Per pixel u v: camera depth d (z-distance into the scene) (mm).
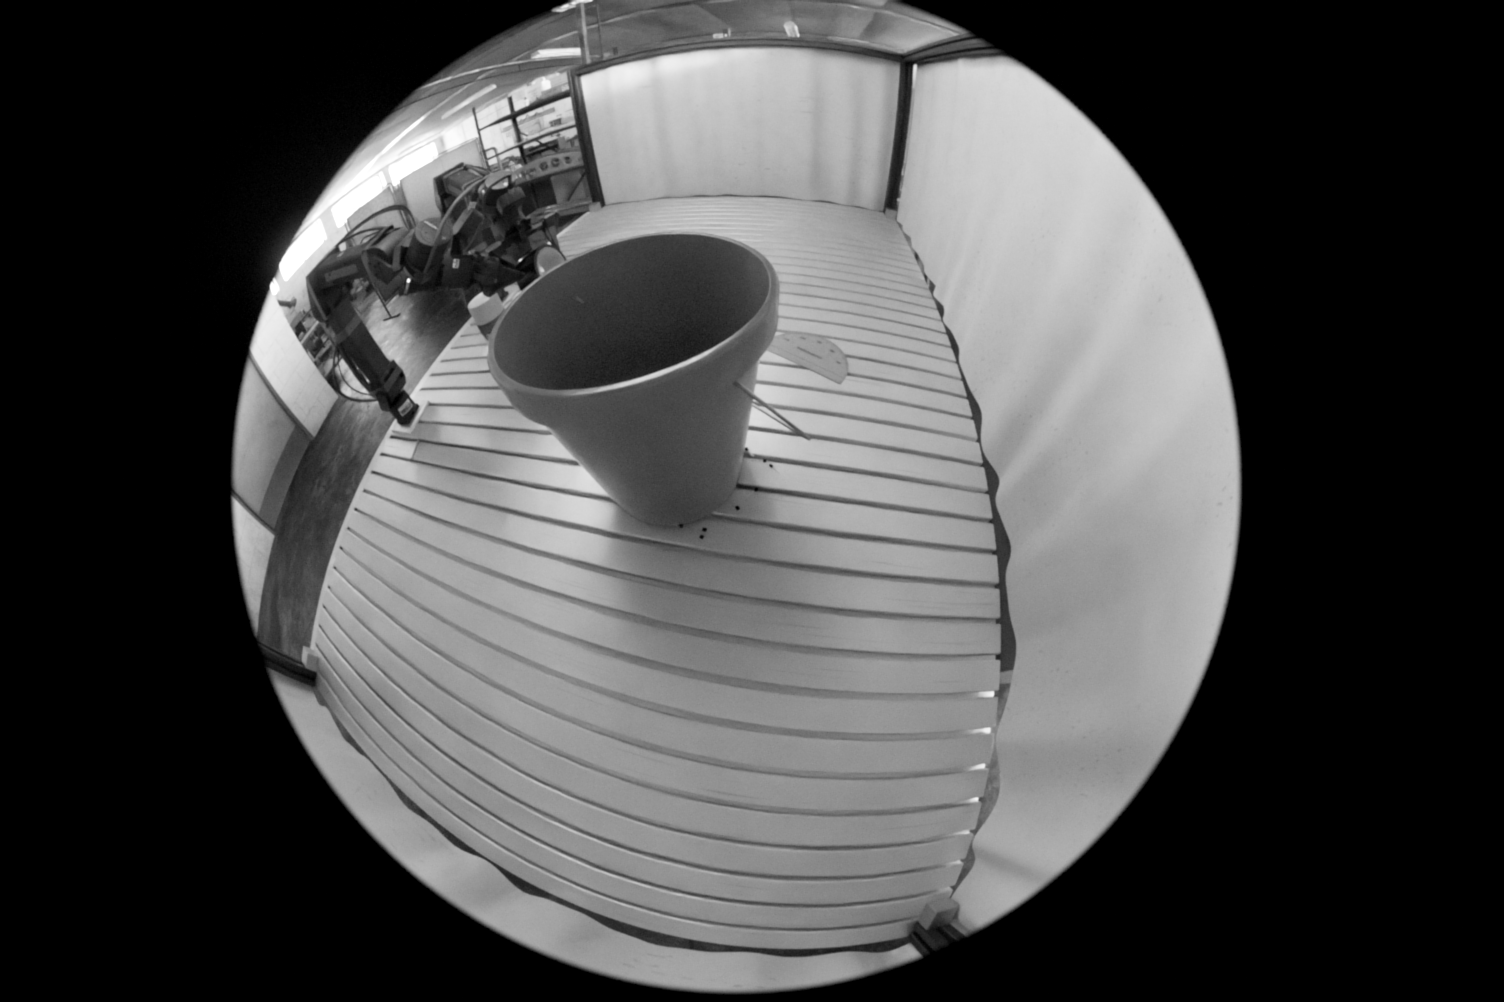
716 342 435
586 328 394
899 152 829
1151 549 163
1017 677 327
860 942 157
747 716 351
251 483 1034
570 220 2482
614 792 301
